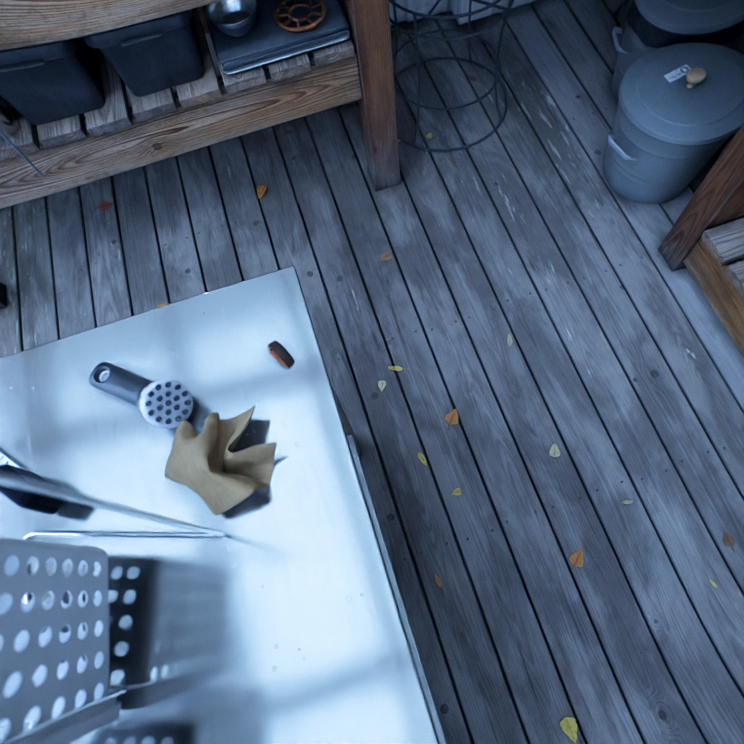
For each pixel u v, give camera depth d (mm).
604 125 1856
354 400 1562
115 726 566
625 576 1346
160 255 1816
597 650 1282
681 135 1437
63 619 488
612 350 1557
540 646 1295
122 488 660
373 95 1484
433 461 1479
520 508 1416
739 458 1416
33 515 656
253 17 1283
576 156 1816
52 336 1724
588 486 1422
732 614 1287
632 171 1626
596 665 1271
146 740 559
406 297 1673
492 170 1822
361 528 619
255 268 1757
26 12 1068
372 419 1537
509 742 1229
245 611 597
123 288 1768
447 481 1456
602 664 1271
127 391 672
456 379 1561
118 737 563
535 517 1405
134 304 1742
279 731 552
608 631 1295
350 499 632
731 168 1285
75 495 355
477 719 1250
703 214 1419
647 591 1319
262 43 1305
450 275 1688
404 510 1437
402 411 1538
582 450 1458
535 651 1292
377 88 1467
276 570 610
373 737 543
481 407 1524
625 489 1412
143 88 1312
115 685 580
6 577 430
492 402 1527
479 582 1358
